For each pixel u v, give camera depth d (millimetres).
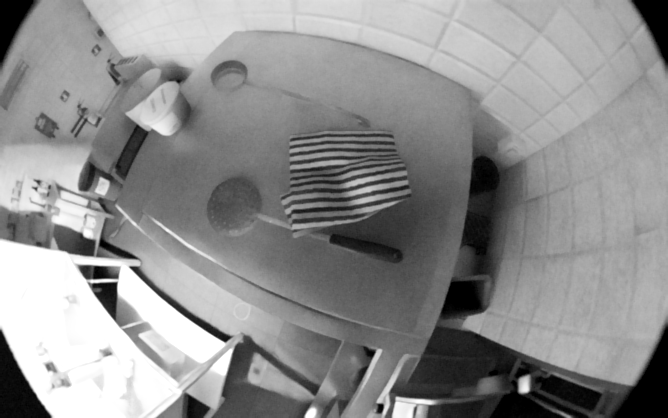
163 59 680
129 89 597
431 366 481
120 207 313
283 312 288
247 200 329
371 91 404
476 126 554
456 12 265
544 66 236
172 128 349
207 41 552
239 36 467
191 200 327
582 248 222
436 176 355
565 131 328
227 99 391
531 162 500
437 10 283
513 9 177
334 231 323
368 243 306
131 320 995
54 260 382
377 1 319
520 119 421
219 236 312
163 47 587
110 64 947
